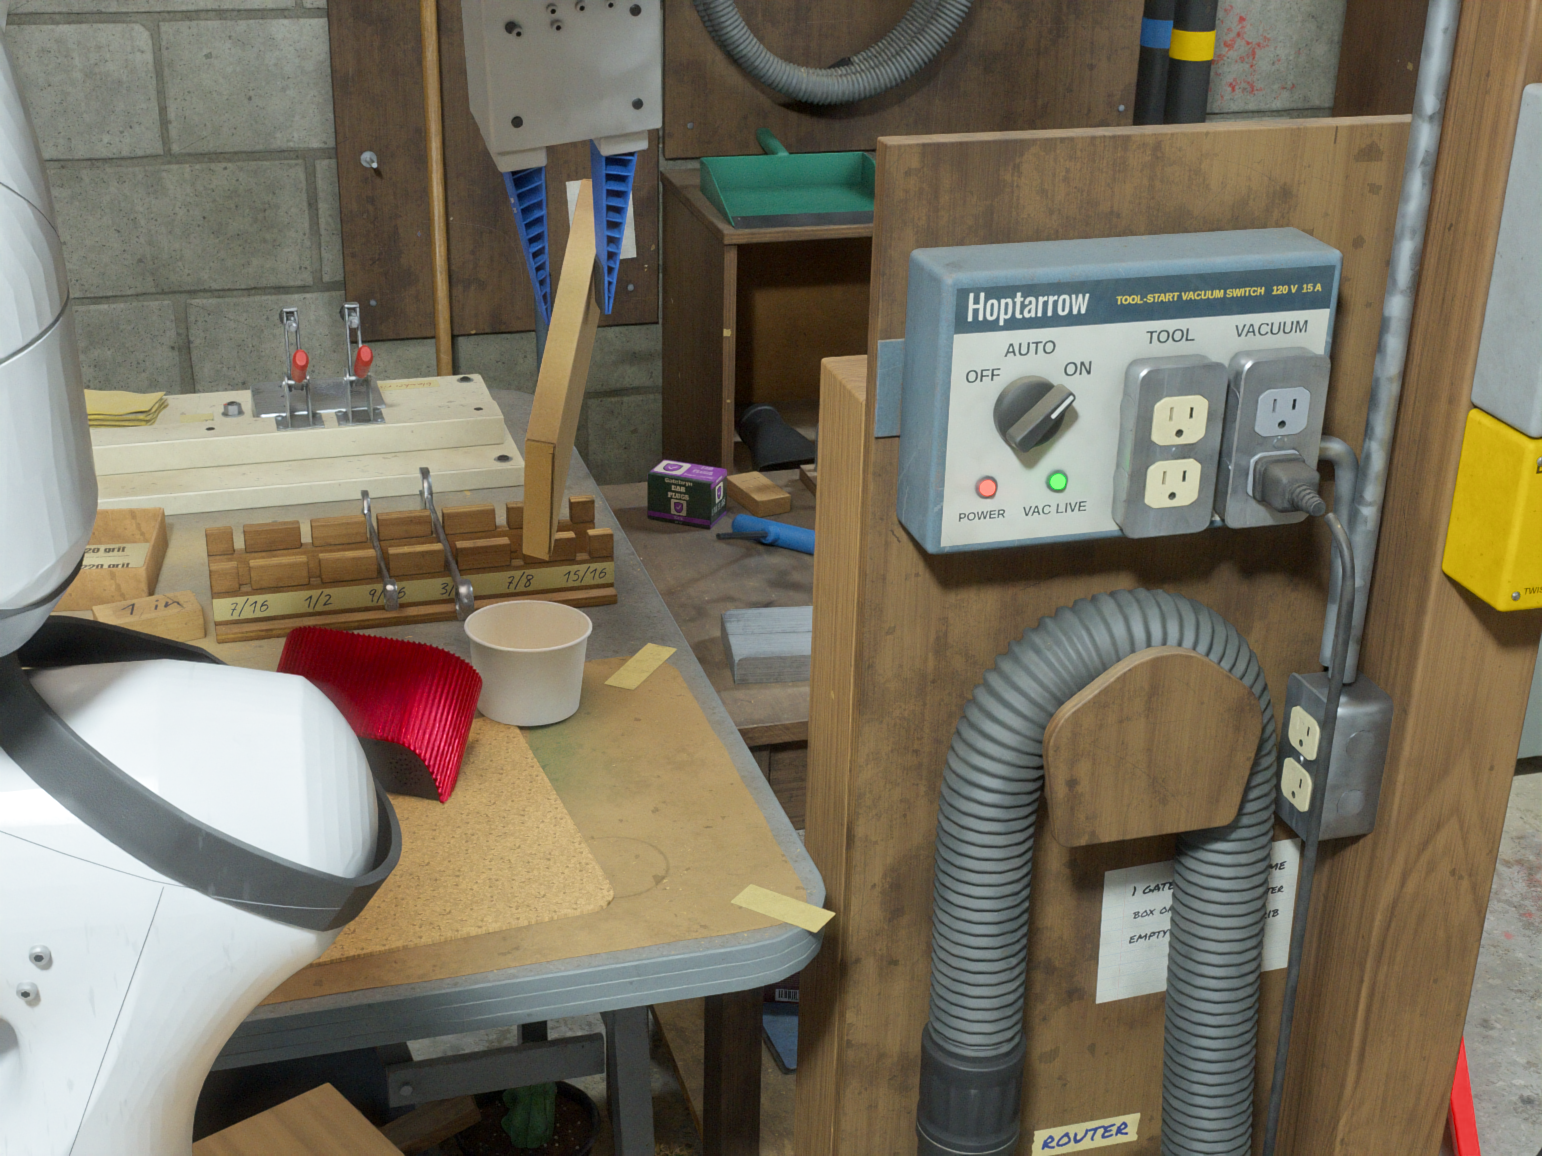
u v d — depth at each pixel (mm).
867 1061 1442
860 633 1307
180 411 1985
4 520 562
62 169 2994
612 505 2148
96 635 696
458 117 3098
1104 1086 1514
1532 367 1183
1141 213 1236
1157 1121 1543
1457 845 1392
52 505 576
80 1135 663
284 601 1596
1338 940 1448
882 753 1341
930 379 1185
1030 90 3333
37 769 626
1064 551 1317
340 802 661
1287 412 1219
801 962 1262
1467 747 1359
